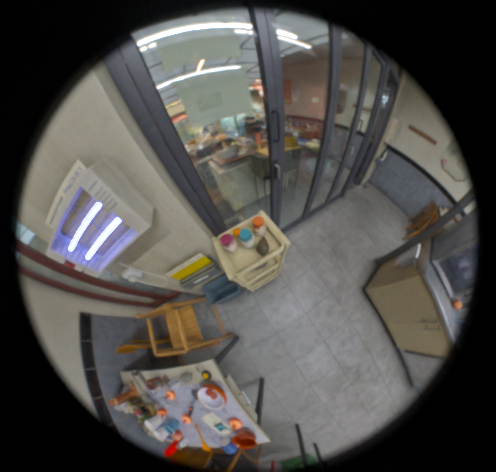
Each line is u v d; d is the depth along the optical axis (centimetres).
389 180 129.5
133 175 21.7
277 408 48.8
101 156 12.0
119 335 56.0
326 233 143.5
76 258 14.5
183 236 50.7
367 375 40.9
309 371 68.6
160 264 55.2
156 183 28.0
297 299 112.5
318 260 128.5
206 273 72.9
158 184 28.6
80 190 9.5
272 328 102.2
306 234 148.9
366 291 86.6
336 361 66.1
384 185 146.8
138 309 100.7
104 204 14.6
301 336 91.6
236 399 28.8
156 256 49.5
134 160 19.2
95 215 17.5
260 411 31.5
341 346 73.5
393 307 51.8
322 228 148.5
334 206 163.5
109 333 47.1
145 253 44.1
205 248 66.3
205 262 71.6
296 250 140.8
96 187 11.2
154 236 41.3
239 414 22.2
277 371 76.0
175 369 38.7
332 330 86.0
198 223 53.4
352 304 92.9
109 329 49.6
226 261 56.8
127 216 20.5
